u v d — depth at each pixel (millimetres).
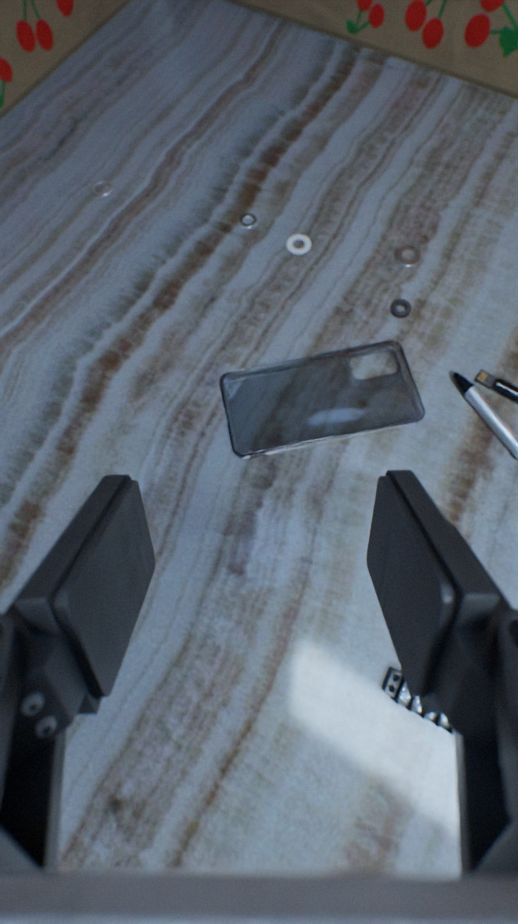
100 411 324
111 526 75
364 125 414
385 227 372
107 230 381
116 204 391
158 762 250
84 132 423
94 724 257
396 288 352
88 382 333
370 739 250
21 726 56
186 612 276
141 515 93
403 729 251
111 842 239
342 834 236
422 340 335
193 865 234
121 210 388
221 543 290
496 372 324
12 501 304
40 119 431
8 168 410
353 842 235
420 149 401
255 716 256
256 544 289
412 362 329
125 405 325
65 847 238
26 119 432
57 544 67
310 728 253
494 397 318
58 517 299
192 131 418
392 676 261
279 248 369
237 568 284
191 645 270
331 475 302
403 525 73
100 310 354
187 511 297
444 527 68
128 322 349
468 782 55
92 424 321
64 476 308
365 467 303
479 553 282
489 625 59
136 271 366
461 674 56
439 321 340
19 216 390
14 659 52
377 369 328
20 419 324
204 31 468
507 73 406
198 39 464
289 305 350
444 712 62
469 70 420
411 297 348
